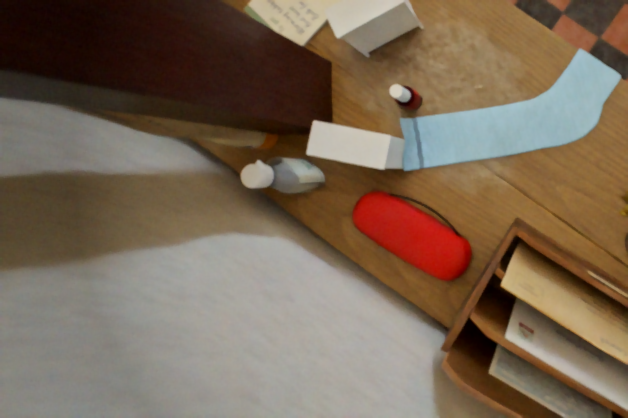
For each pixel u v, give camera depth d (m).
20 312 0.264
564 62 0.486
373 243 0.478
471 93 0.485
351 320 0.388
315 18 0.482
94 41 0.237
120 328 0.263
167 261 0.313
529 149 0.480
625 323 0.421
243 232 0.399
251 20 0.334
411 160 0.473
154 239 0.328
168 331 0.267
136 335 0.261
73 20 0.234
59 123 0.433
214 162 0.493
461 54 0.487
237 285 0.326
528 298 0.366
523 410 0.334
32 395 0.235
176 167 0.435
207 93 0.284
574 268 0.405
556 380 0.400
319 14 0.482
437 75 0.486
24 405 0.232
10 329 0.256
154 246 0.322
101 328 0.261
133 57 0.247
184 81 0.268
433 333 0.467
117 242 0.315
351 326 0.378
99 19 0.241
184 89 0.268
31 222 0.316
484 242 0.478
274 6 0.483
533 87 0.485
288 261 0.407
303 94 0.418
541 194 0.480
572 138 0.480
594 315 0.402
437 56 0.487
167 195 0.384
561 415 0.360
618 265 0.476
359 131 0.404
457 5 0.489
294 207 0.480
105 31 0.241
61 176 0.363
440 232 0.442
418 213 0.449
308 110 0.427
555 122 0.480
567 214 0.479
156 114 0.311
